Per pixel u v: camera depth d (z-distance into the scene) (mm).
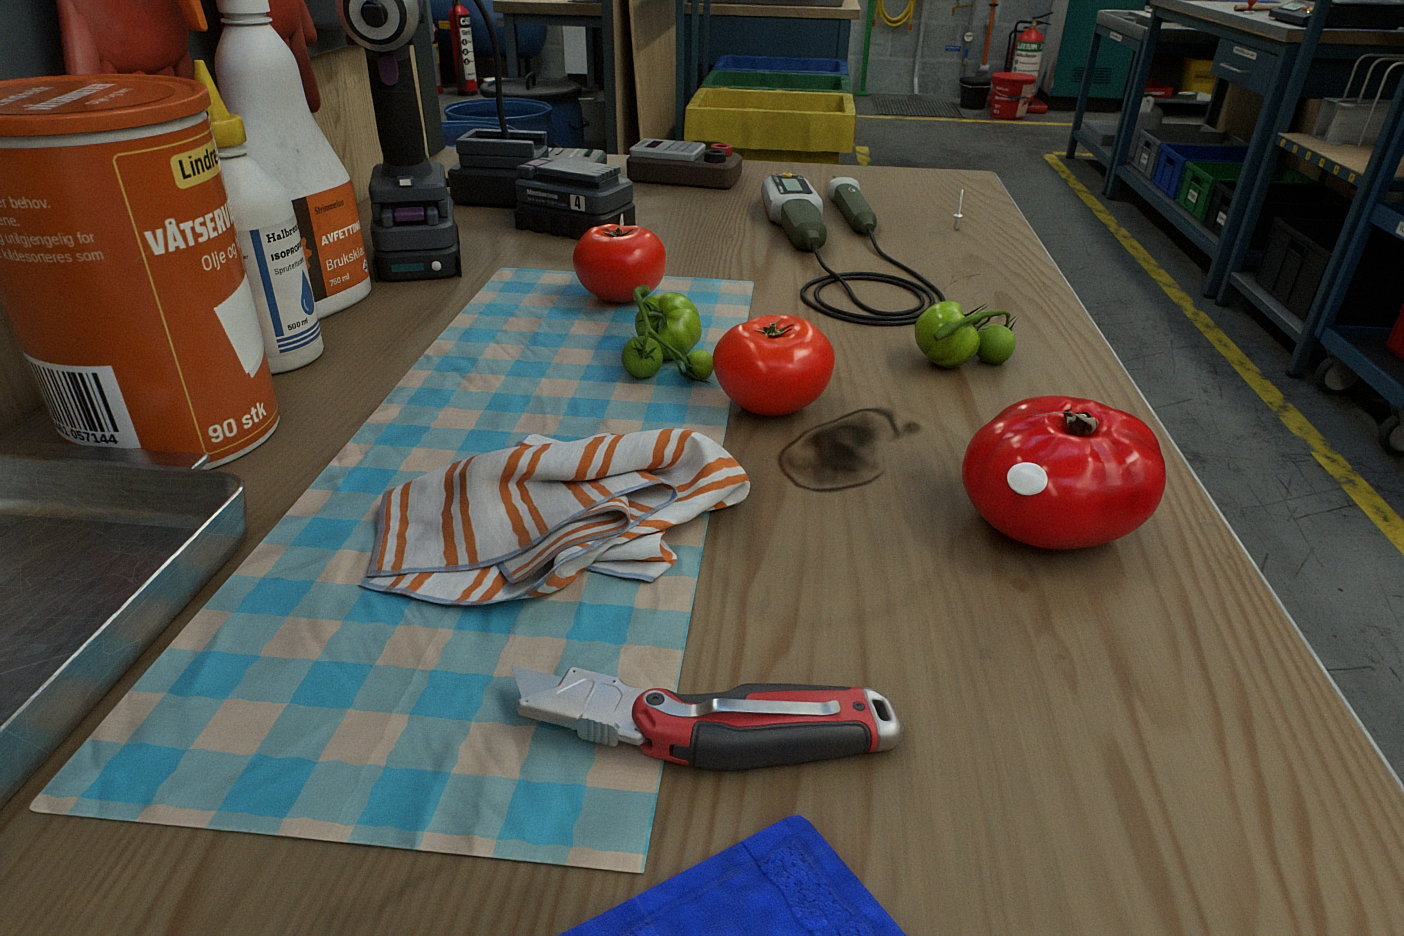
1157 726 394
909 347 730
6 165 440
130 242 474
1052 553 499
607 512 490
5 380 595
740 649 429
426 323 752
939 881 329
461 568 470
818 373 590
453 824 344
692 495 503
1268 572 1973
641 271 752
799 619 448
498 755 371
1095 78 6370
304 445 581
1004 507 473
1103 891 327
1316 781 371
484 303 790
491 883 325
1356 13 2901
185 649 421
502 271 859
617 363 692
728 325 758
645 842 339
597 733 367
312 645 424
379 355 697
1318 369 2700
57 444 508
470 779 361
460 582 463
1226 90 5006
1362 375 2475
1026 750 381
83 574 461
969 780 367
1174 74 6742
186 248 496
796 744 362
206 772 362
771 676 415
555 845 337
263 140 676
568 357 699
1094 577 481
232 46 652
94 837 337
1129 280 3534
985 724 393
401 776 362
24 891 319
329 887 322
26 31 575
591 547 455
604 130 4083
